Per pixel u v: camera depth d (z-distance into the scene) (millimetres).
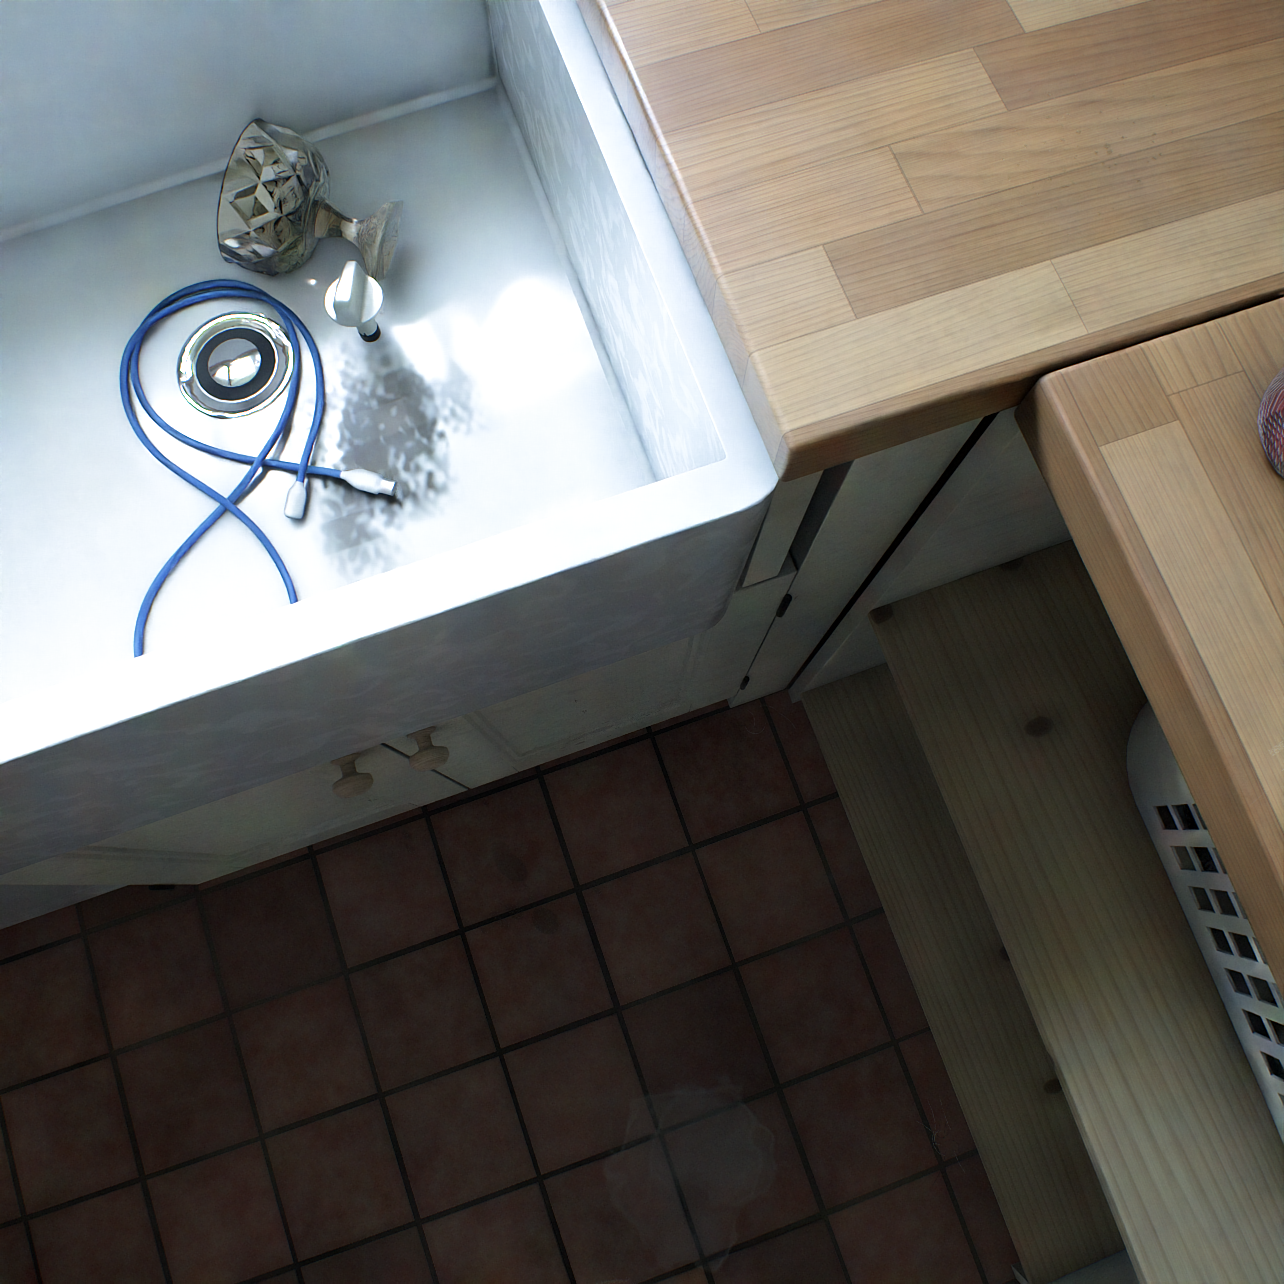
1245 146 480
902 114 483
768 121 481
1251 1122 780
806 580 785
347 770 799
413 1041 1244
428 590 467
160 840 909
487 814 1312
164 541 711
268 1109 1224
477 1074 1236
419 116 796
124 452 727
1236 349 453
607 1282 1180
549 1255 1186
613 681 939
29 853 645
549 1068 1237
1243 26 498
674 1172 1211
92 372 742
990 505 664
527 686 689
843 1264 1186
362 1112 1224
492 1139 1218
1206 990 804
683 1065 1239
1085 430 443
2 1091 1227
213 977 1261
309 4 683
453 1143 1216
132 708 454
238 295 752
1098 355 457
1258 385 449
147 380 741
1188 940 814
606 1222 1196
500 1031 1248
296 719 558
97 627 695
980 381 449
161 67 687
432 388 739
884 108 484
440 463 725
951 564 812
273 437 719
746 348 455
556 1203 1200
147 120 723
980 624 877
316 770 816
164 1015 1249
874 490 617
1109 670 867
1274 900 406
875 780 1245
